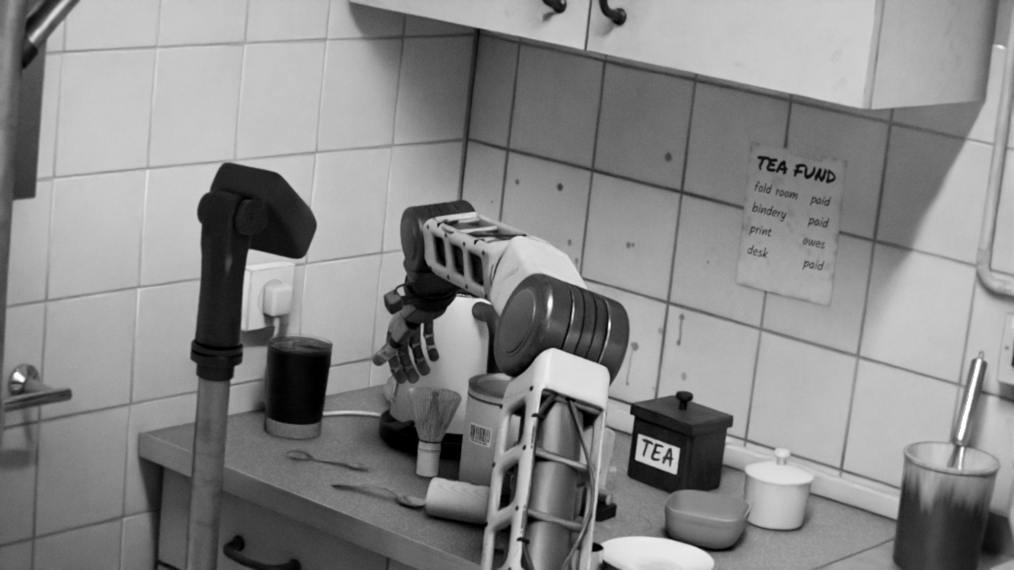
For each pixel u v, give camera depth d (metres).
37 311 2.848
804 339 3.086
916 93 2.736
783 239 3.088
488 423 2.881
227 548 2.931
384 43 3.231
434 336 3.056
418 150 3.337
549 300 2.402
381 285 3.340
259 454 2.994
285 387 3.057
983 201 2.896
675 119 3.180
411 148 3.325
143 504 3.065
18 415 2.860
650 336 3.245
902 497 2.813
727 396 3.173
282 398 3.062
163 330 3.025
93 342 2.933
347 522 2.805
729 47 2.752
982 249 2.883
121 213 2.922
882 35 2.646
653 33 2.819
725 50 2.756
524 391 2.395
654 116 3.202
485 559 2.349
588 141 3.277
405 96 3.290
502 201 3.384
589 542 2.345
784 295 3.098
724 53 2.758
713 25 2.763
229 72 3.014
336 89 3.177
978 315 2.917
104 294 2.931
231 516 2.974
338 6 3.143
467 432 2.908
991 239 2.881
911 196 2.961
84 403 2.943
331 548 2.866
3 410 2.725
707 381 3.192
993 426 2.919
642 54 2.833
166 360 3.041
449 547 2.730
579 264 3.310
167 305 3.021
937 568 2.789
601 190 3.272
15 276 2.808
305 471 2.948
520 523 2.313
